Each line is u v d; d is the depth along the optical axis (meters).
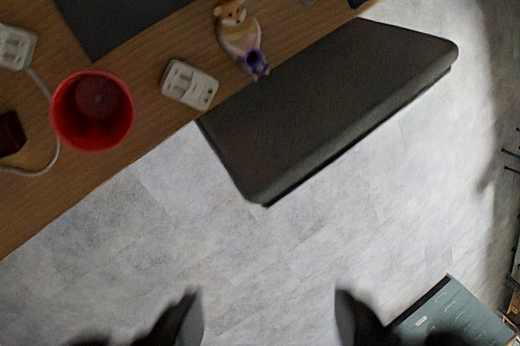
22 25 0.385
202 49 0.485
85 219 1.312
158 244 1.473
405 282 2.354
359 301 0.111
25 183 0.470
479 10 1.565
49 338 1.495
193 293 0.130
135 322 1.623
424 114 1.703
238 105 0.597
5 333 1.395
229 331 1.882
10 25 0.379
